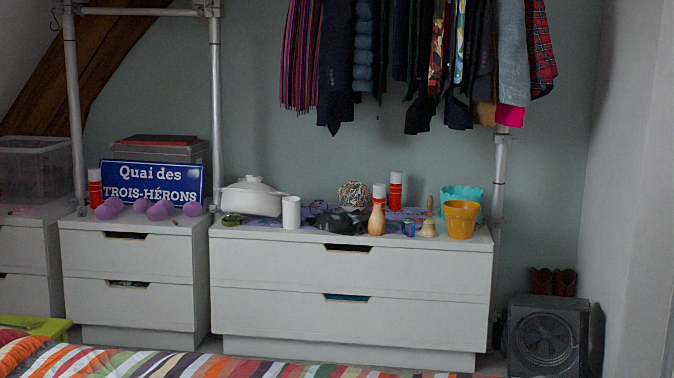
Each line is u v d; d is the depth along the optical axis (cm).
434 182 294.1
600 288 256.3
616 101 247.2
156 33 293.4
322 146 296.3
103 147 308.6
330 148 296.1
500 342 278.5
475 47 230.4
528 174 288.4
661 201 215.9
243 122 298.0
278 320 258.1
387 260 247.3
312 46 256.5
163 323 264.3
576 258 294.2
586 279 276.5
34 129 305.8
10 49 268.9
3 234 263.6
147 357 159.0
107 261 260.9
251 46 289.8
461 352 259.2
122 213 271.6
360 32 237.0
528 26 234.4
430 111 244.4
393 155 293.5
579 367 243.7
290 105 260.5
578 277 289.3
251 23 287.5
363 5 233.4
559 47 274.9
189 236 254.5
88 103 300.8
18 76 290.9
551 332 257.9
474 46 230.8
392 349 262.4
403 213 280.9
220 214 275.5
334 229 251.0
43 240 262.1
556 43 274.7
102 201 279.1
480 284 245.2
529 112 282.4
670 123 210.0
